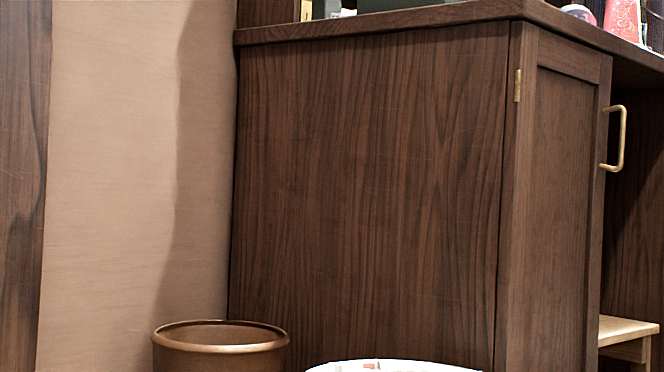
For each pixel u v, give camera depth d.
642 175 1.831
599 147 1.380
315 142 1.370
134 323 1.351
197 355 1.177
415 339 1.231
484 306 1.157
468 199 1.177
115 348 1.324
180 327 1.353
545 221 1.242
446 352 1.196
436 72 1.217
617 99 1.871
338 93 1.339
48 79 1.191
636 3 1.495
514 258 1.146
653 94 1.821
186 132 1.420
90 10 1.259
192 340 1.366
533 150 1.197
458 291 1.185
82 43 1.250
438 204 1.209
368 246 1.292
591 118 1.367
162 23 1.369
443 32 1.211
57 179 1.227
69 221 1.246
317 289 1.360
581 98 1.329
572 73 1.276
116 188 1.310
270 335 1.353
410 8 1.238
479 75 1.170
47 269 1.221
